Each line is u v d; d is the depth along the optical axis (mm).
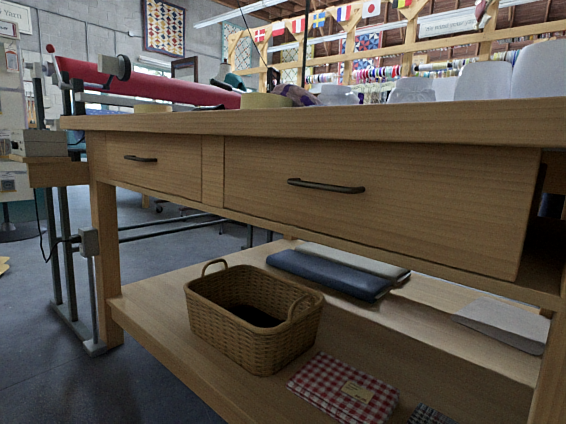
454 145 399
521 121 308
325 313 1231
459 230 407
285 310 1143
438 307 1319
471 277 404
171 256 2354
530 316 1275
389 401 781
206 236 2870
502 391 875
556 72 477
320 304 977
